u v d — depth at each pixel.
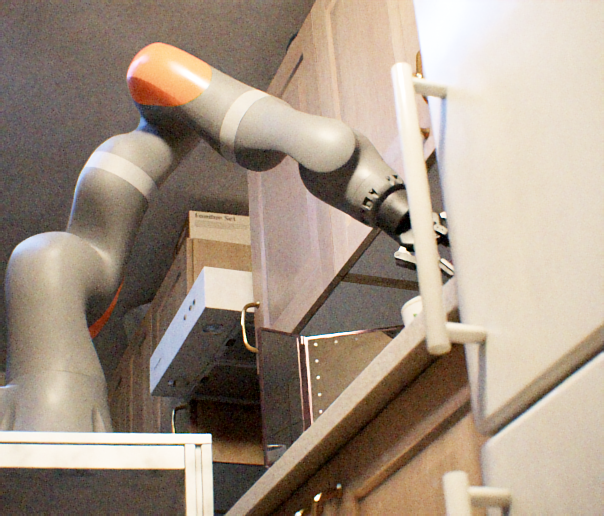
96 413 1.873
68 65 3.226
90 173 2.067
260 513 1.839
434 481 1.334
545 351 1.038
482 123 1.206
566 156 1.046
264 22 3.130
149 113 2.147
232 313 2.902
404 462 1.429
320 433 1.590
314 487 1.675
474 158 1.214
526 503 1.033
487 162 1.186
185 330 3.014
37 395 1.846
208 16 3.095
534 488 1.024
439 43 1.328
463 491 1.044
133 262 4.176
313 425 1.618
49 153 3.576
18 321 1.916
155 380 3.259
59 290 1.924
